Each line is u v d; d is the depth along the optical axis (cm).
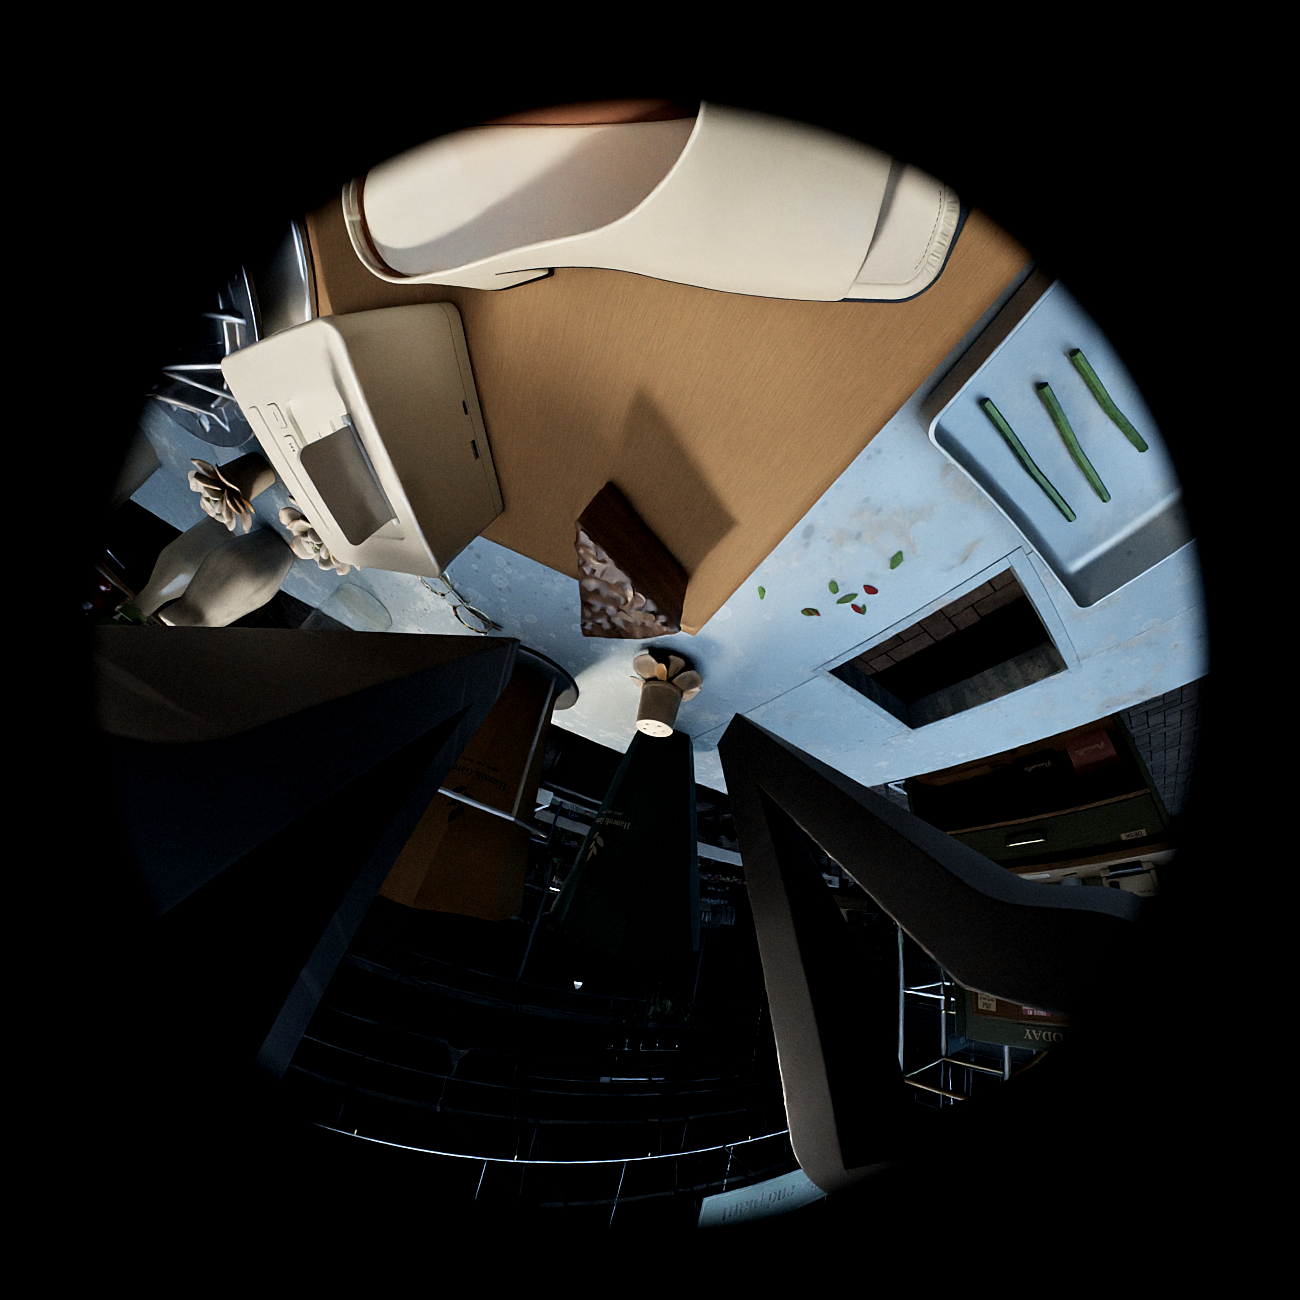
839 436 16.0
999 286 8.1
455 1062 385.6
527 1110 403.5
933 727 34.9
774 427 16.7
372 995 501.4
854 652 28.8
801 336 12.8
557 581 30.8
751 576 25.4
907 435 14.8
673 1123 453.1
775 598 26.5
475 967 1132.3
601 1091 499.8
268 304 11.9
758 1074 645.8
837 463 17.2
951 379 11.1
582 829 409.3
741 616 29.0
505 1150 312.8
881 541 20.2
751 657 33.1
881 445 15.7
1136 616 16.2
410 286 12.9
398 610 41.9
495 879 28.9
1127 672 20.0
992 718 30.8
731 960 1267.1
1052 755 94.2
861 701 34.3
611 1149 369.3
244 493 23.1
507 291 13.2
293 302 12.4
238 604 30.0
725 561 24.9
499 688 6.2
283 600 247.6
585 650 39.0
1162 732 116.5
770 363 14.2
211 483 19.5
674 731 50.2
